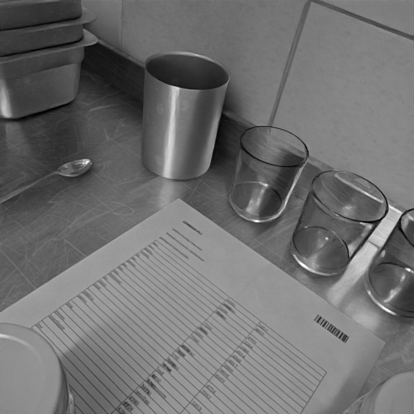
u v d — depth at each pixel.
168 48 0.589
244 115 0.557
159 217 0.465
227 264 0.431
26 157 0.504
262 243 0.463
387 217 0.463
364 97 0.440
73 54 0.547
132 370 0.332
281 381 0.346
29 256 0.397
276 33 0.471
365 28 0.407
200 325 0.372
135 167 0.525
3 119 0.554
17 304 0.358
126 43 0.641
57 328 0.348
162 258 0.422
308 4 0.436
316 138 0.501
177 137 0.473
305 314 0.400
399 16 0.383
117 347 0.344
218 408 0.321
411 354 0.387
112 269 0.402
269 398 0.333
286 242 0.470
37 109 0.564
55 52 0.526
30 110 0.556
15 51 0.485
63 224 0.434
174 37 0.572
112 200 0.474
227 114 0.546
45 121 0.567
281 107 0.513
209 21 0.522
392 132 0.438
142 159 0.533
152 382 0.327
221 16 0.507
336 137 0.483
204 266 0.424
